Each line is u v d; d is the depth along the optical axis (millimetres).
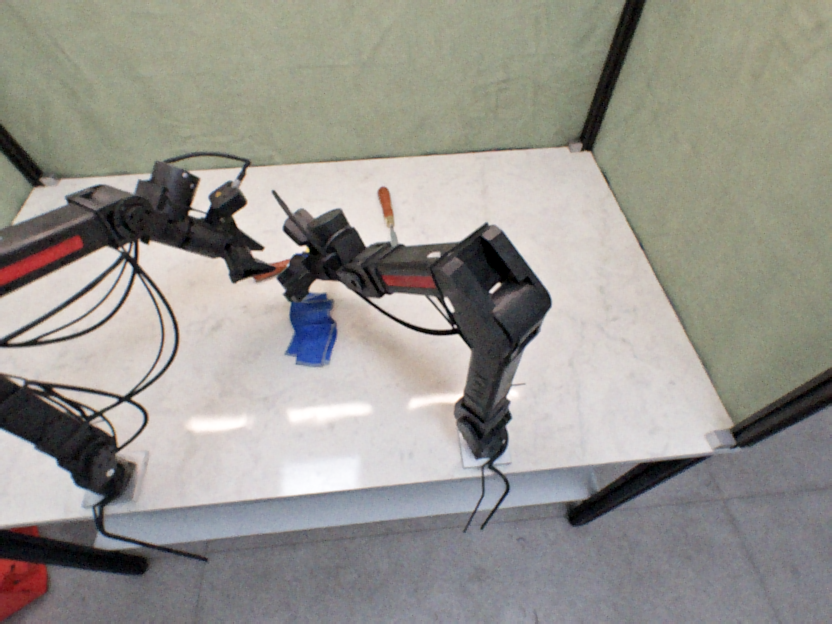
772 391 706
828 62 577
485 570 1428
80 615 1364
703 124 809
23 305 950
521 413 805
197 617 1360
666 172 928
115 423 797
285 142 1167
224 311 938
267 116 1103
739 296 756
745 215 734
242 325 918
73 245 520
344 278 649
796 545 1465
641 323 916
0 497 726
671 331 904
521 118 1183
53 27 904
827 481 1581
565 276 989
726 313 790
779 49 644
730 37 730
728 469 1607
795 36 618
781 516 1516
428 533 1491
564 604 1374
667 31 890
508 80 1095
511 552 1457
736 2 714
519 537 1483
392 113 1131
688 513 1523
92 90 1012
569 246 1042
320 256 662
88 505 706
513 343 438
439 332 650
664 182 938
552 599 1382
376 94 1091
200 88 1036
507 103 1146
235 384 841
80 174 1189
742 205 738
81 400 823
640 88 1000
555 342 891
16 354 880
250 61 993
